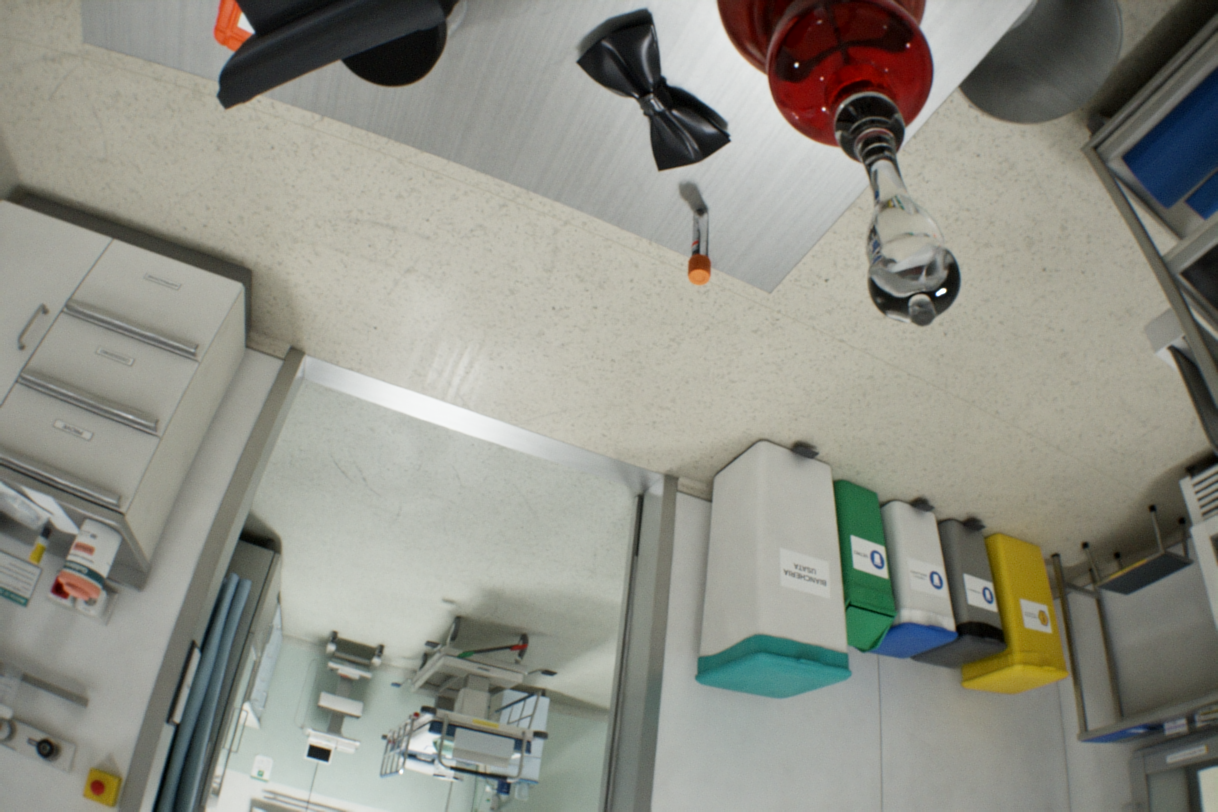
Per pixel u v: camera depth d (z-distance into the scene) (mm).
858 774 2285
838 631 2049
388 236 1786
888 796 2282
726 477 2481
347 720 5424
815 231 548
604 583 3598
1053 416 2077
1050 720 2832
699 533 2554
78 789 1315
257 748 4974
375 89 478
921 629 2272
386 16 211
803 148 486
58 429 1400
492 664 4321
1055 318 1729
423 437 2603
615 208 554
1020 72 1001
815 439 2336
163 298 1696
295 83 474
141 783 1399
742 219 548
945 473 2422
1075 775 2659
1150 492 2383
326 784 5066
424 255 1833
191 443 1805
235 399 2059
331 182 1645
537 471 2713
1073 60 914
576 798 5867
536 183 541
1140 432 2081
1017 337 1813
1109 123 1105
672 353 2058
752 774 2132
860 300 1791
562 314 1972
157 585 1680
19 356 1426
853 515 2439
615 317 1959
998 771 2547
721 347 2012
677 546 2485
